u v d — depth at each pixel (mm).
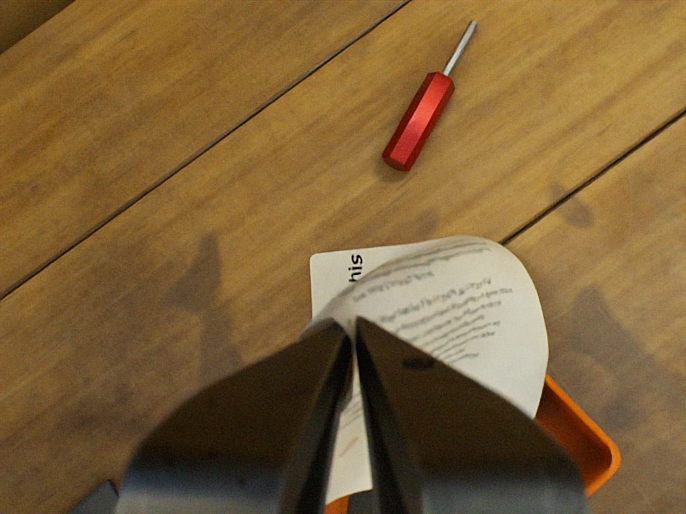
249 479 69
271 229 301
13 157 339
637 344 258
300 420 82
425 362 105
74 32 352
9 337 312
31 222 326
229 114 321
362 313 150
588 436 248
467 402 88
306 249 295
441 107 291
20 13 368
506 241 285
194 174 316
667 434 248
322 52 320
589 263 270
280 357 109
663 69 285
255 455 72
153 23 344
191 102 327
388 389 94
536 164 285
